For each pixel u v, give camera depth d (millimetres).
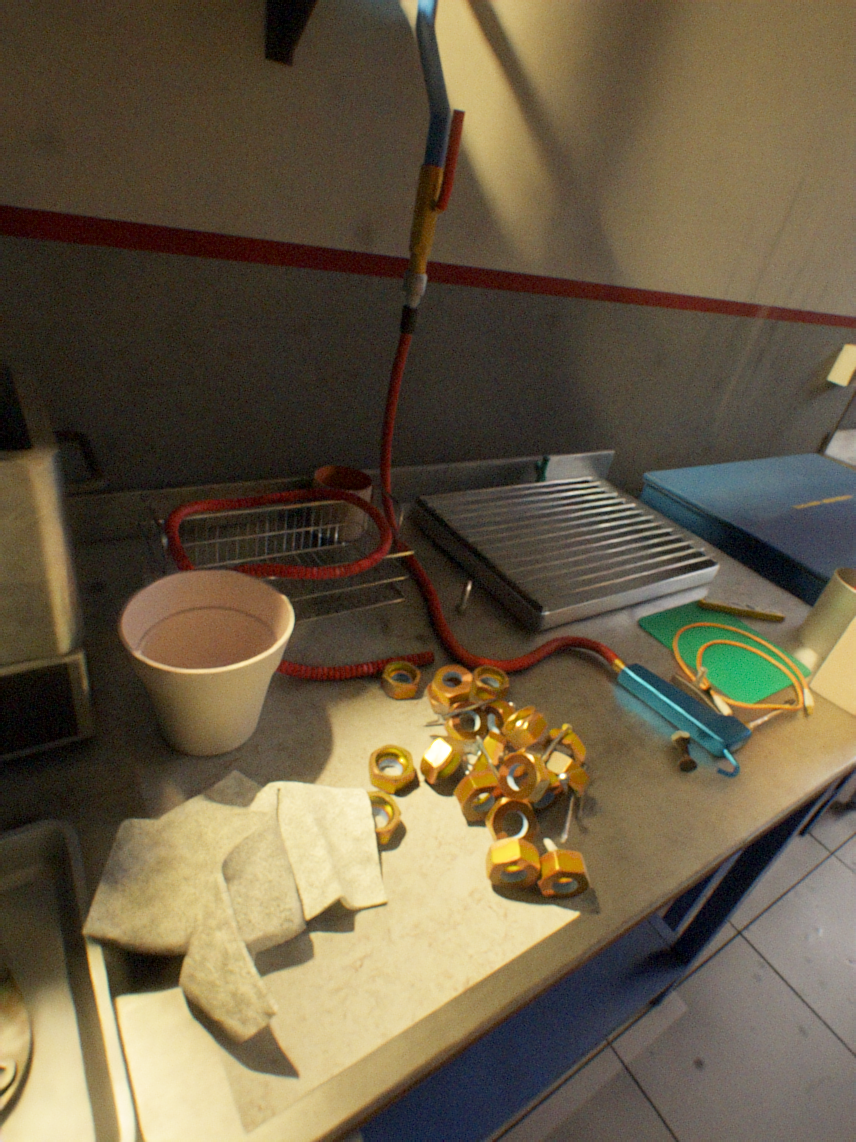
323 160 679
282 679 616
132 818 467
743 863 1046
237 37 584
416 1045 380
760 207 1091
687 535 1091
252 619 553
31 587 411
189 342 704
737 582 976
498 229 838
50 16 513
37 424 410
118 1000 371
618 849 524
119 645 614
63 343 640
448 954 427
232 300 705
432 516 908
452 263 828
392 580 735
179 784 497
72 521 723
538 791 506
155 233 632
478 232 825
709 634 830
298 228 702
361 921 435
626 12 774
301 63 622
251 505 783
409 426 934
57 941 389
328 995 393
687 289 1102
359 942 423
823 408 1625
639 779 594
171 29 557
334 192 702
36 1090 330
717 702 705
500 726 580
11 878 413
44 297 611
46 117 543
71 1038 351
